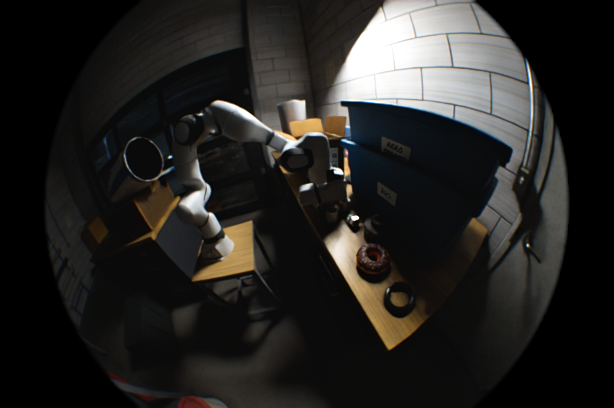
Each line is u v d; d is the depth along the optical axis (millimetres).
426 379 283
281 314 1011
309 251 1050
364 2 310
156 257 707
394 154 377
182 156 410
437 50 252
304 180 838
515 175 164
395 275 348
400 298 288
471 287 408
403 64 489
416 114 227
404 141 319
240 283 1146
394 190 417
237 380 489
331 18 661
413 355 509
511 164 173
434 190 247
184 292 977
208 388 348
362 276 371
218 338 781
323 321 932
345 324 591
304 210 673
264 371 591
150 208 682
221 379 462
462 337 343
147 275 737
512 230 193
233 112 372
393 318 251
